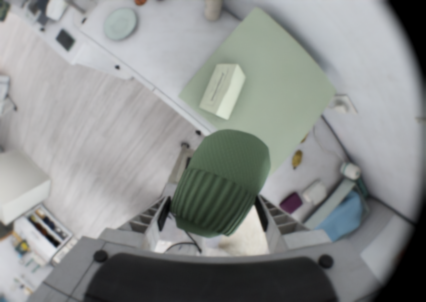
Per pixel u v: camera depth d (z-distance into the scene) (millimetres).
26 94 1508
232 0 400
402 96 168
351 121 411
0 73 1491
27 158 1673
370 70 215
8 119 1623
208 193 100
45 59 1393
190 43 497
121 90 1397
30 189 1369
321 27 252
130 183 1581
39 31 616
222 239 1623
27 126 1598
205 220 95
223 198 97
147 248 78
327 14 209
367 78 238
